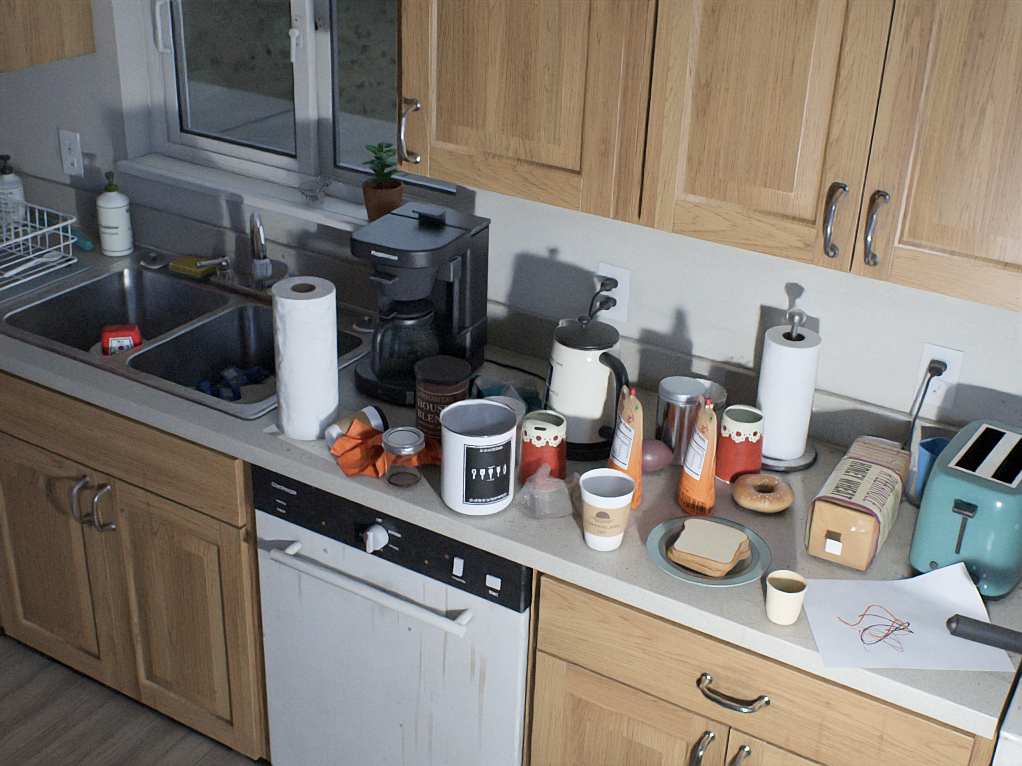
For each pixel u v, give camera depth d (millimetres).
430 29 2172
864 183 1890
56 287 2947
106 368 2591
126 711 3033
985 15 1715
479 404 2198
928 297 2246
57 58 2983
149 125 3190
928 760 1867
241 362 2949
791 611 1913
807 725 1956
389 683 2436
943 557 2004
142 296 3096
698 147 2004
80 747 2921
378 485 2238
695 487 2170
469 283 2526
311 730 2618
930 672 1842
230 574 2554
